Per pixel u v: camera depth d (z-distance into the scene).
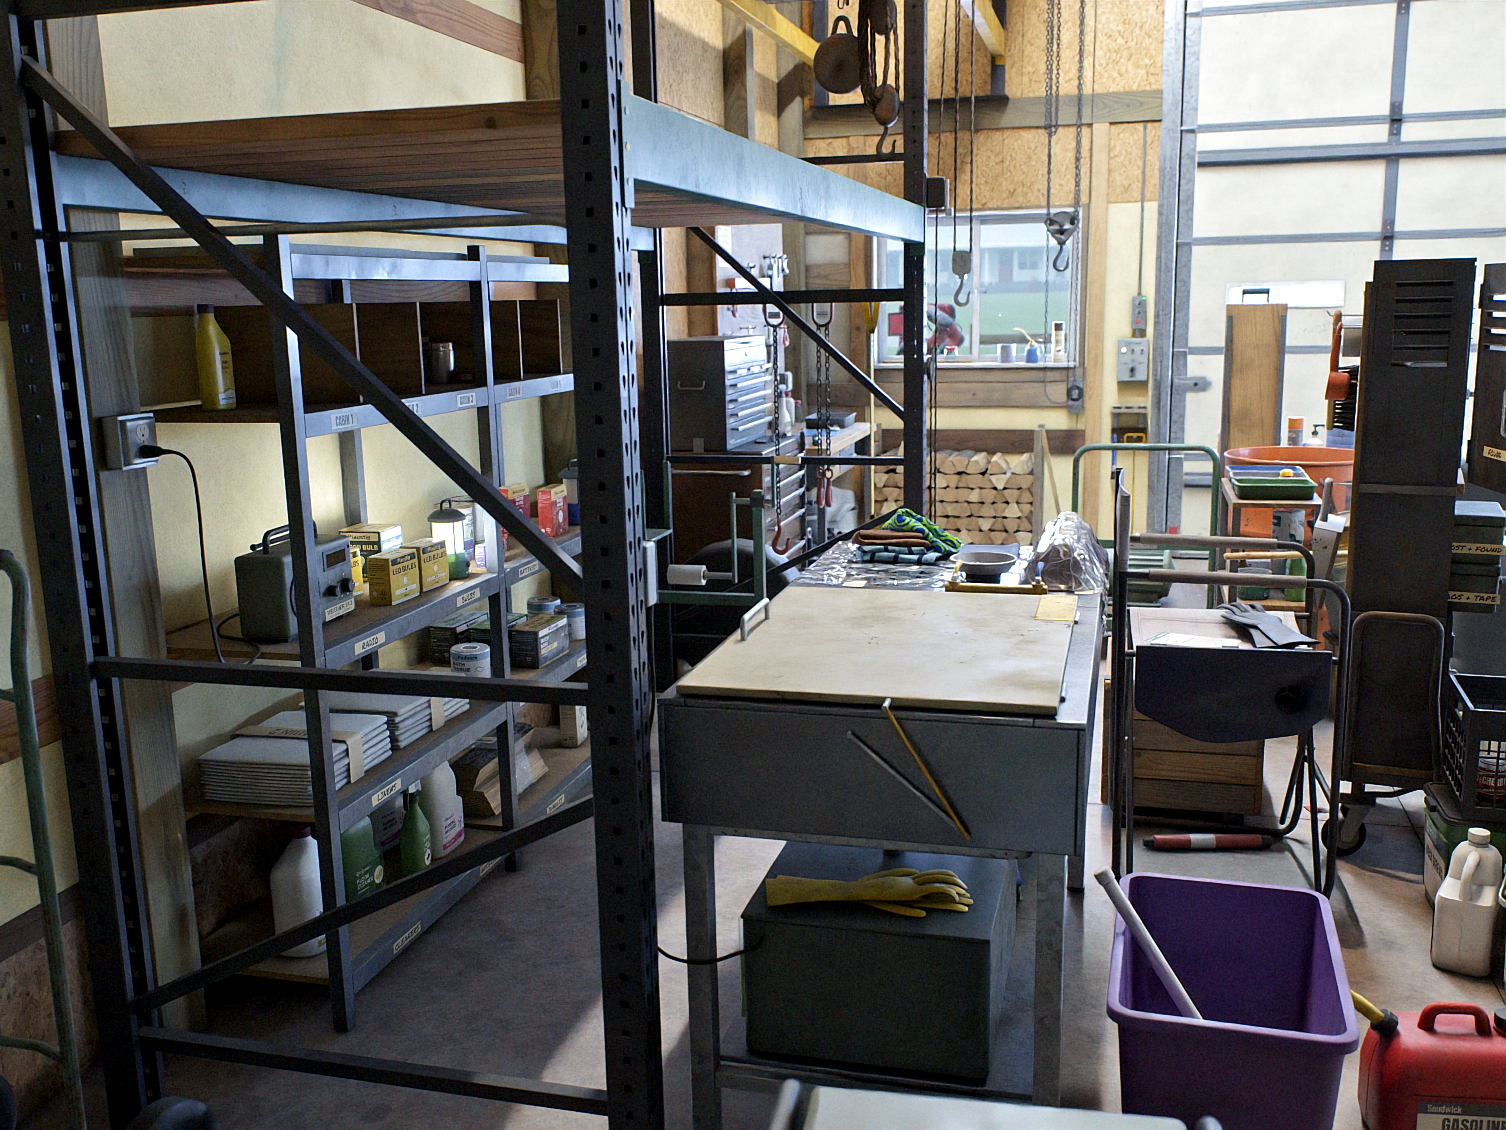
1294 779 3.774
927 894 2.477
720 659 2.450
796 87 8.059
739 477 5.808
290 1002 3.164
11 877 2.680
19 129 2.240
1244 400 6.067
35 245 2.278
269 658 2.898
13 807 2.679
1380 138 7.385
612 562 2.115
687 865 2.370
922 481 5.153
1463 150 7.259
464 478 2.178
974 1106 1.460
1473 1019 2.554
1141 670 3.434
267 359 3.112
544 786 4.191
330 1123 2.692
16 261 2.292
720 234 6.545
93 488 2.422
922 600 2.885
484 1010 3.109
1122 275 7.924
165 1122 2.291
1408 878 3.692
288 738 3.152
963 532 8.007
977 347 8.315
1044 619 2.690
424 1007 3.128
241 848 3.383
